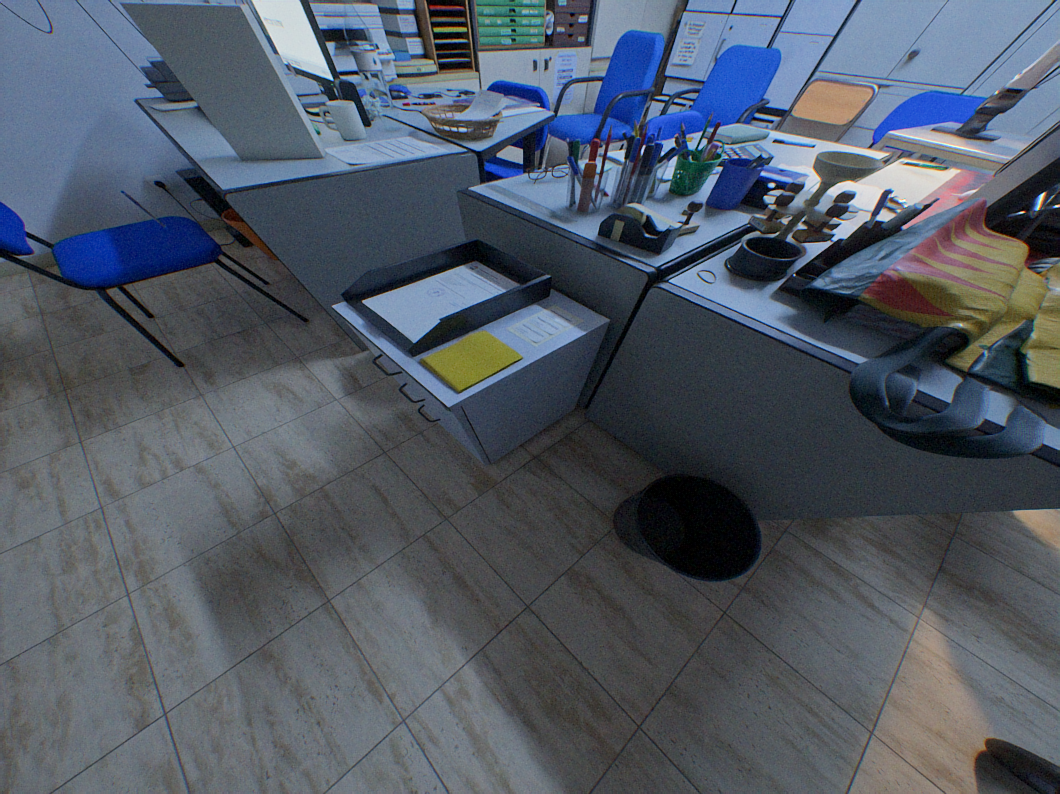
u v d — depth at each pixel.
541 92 1.384
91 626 0.760
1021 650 0.783
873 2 1.689
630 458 1.078
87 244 1.070
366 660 0.736
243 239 1.805
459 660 0.741
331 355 1.335
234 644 0.747
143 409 1.142
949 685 0.739
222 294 1.570
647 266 0.578
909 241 0.458
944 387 0.413
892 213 0.760
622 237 0.619
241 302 1.536
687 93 2.233
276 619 0.779
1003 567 0.900
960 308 0.401
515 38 1.877
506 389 0.596
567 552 0.891
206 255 1.077
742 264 0.554
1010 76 1.584
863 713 0.705
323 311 1.512
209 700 0.688
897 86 1.822
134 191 1.657
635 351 0.701
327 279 1.014
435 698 0.700
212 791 0.611
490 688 0.713
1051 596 0.858
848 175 0.480
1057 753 0.676
